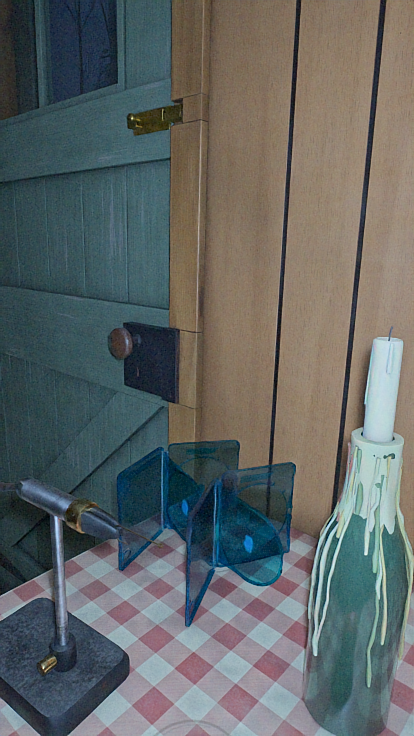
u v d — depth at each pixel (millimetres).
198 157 665
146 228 805
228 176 656
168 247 778
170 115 682
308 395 629
